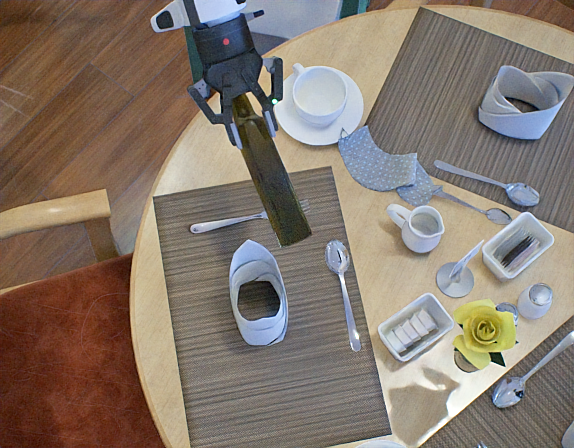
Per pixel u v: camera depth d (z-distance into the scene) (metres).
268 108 1.323
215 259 1.555
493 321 1.214
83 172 2.395
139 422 1.698
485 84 1.673
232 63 1.296
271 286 1.539
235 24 1.261
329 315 1.522
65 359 1.739
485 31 1.711
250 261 1.471
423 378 1.489
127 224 2.347
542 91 1.609
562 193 1.600
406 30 1.712
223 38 1.258
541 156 1.624
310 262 1.554
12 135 2.431
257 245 1.408
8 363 1.737
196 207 1.587
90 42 2.529
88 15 2.559
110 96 2.472
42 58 2.511
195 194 1.595
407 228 1.515
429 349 1.505
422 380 1.487
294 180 1.605
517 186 1.597
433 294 1.537
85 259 2.314
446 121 1.647
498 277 1.534
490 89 1.581
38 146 2.420
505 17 1.723
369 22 1.717
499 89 1.641
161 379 1.485
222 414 1.466
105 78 2.491
